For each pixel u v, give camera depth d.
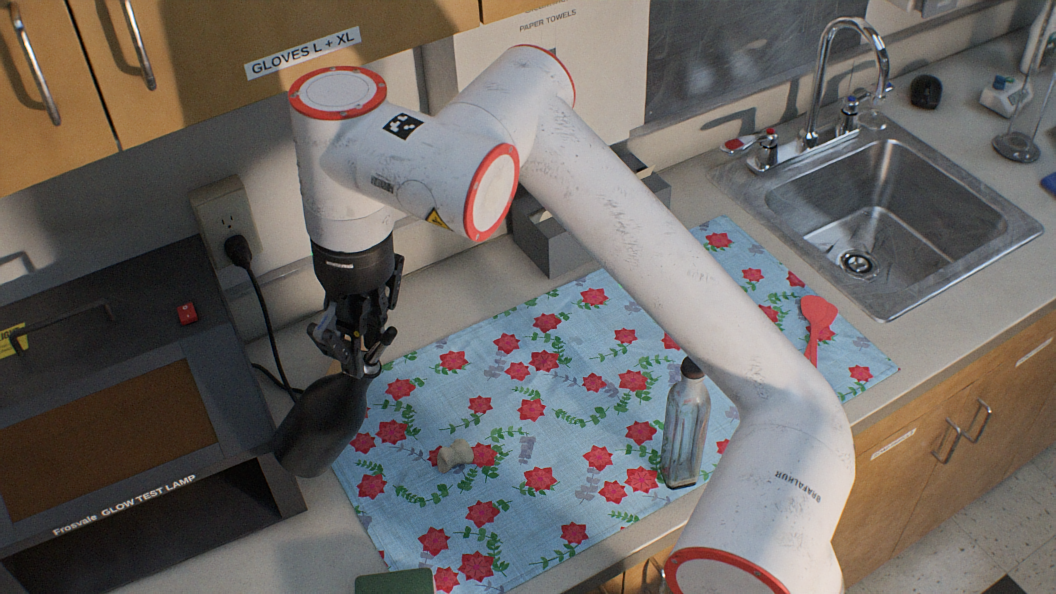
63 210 1.176
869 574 2.083
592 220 0.789
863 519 1.695
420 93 1.355
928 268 1.702
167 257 1.205
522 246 1.560
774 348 0.817
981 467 1.931
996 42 1.982
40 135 0.770
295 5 0.820
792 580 0.711
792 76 1.718
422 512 1.222
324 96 0.741
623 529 1.190
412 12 0.886
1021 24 2.017
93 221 1.209
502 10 0.936
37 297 1.167
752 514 0.734
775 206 1.683
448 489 1.245
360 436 1.314
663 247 0.793
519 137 0.752
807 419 0.796
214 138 1.230
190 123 0.839
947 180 1.660
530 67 0.780
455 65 1.216
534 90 0.770
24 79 0.733
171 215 1.268
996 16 1.945
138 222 1.247
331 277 0.843
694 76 1.616
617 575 1.184
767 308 1.443
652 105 1.609
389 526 1.209
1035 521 2.139
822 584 0.753
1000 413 1.760
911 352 1.366
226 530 1.204
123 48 0.762
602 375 1.368
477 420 1.323
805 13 1.657
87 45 0.744
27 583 1.155
